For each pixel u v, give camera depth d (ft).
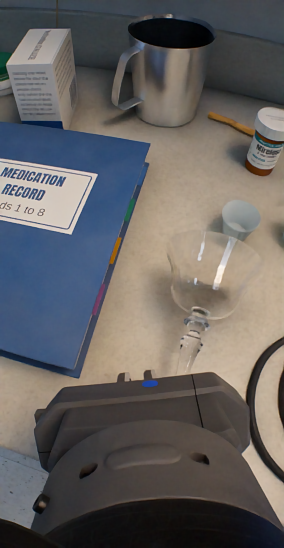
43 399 1.001
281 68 1.622
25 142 1.376
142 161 1.337
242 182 1.473
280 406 1.007
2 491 3.248
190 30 1.475
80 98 1.740
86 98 1.741
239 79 1.746
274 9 1.430
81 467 0.328
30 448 0.929
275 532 0.252
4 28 1.772
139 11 1.610
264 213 1.392
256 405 1.018
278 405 1.019
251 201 1.421
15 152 1.344
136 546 0.208
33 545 0.185
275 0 1.392
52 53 1.261
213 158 1.540
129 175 1.296
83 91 1.775
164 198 1.405
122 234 1.296
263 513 0.273
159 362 1.075
